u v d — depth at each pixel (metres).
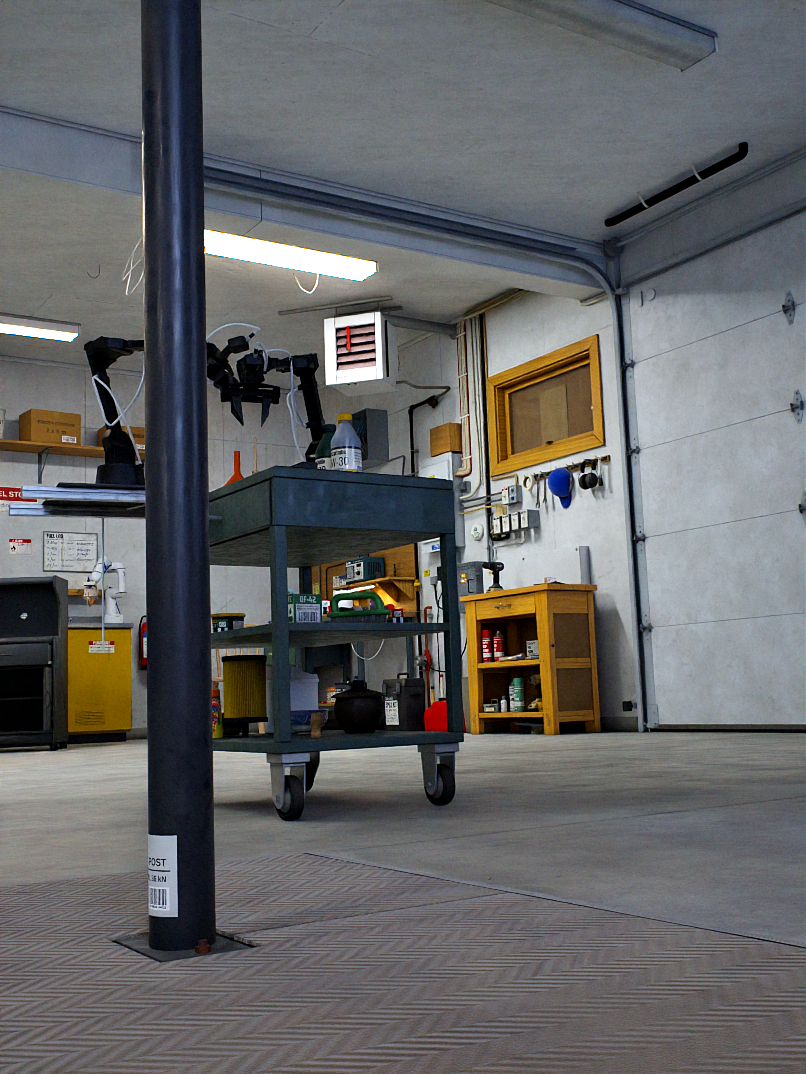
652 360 7.123
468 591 8.423
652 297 7.127
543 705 7.176
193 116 1.417
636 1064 0.826
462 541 8.731
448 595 2.936
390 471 9.658
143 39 1.431
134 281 7.924
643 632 7.092
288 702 2.661
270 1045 0.905
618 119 5.919
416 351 9.406
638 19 4.912
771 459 6.343
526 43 5.193
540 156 6.297
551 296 8.029
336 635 2.947
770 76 5.555
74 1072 0.856
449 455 8.786
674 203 6.978
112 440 3.287
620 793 3.042
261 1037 0.927
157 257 1.381
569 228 7.296
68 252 7.376
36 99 5.511
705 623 6.689
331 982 1.098
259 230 6.374
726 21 5.080
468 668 7.833
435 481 2.959
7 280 7.817
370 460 9.625
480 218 7.041
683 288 6.935
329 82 5.459
